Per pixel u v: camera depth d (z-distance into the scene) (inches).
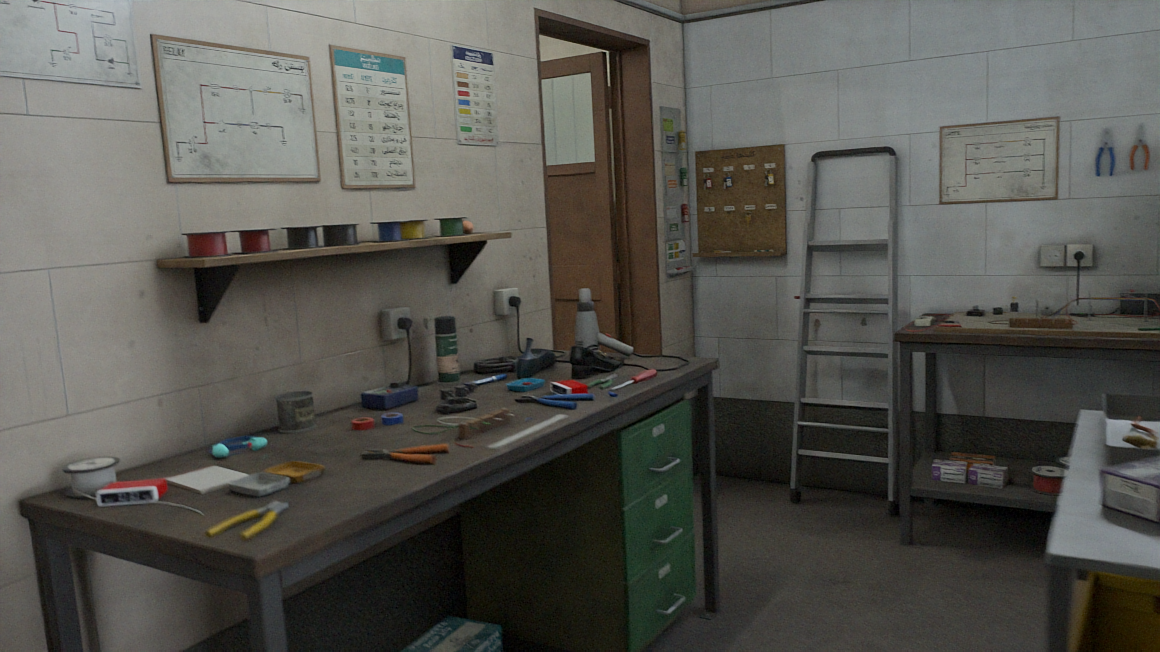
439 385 104.67
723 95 163.41
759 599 120.20
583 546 100.90
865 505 154.09
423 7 105.44
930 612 114.01
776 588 123.30
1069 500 56.31
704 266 170.30
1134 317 128.63
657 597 105.04
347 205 96.13
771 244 162.09
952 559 129.89
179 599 80.30
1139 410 74.55
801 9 153.87
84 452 72.59
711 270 169.67
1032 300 141.68
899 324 152.95
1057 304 139.91
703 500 115.02
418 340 106.33
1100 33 131.79
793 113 157.19
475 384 99.47
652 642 109.96
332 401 95.09
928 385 149.22
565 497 101.22
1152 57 128.92
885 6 146.73
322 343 93.68
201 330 81.43
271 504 62.07
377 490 65.74
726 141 164.38
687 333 170.97
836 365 159.71
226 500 65.22
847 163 153.59
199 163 80.54
